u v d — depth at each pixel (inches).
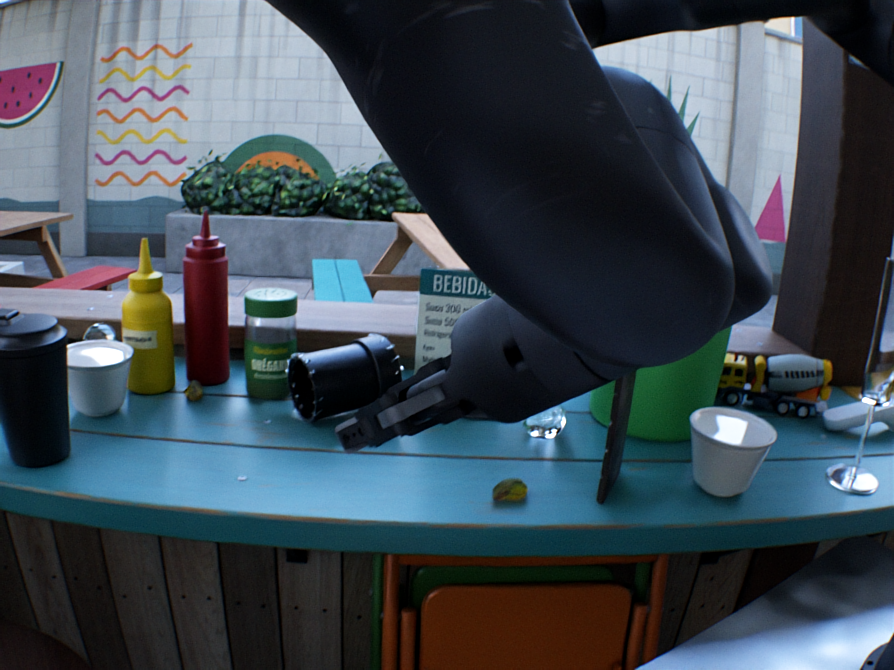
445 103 7.69
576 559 37.61
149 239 244.87
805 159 38.87
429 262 227.59
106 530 39.55
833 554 27.19
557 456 27.92
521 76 7.35
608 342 10.01
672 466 27.49
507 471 26.40
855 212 35.79
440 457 27.38
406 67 7.74
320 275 149.16
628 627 39.60
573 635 37.70
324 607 41.88
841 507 24.04
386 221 227.18
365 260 226.22
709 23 18.57
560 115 7.46
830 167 36.00
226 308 32.07
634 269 8.64
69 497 21.52
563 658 37.75
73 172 232.38
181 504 22.00
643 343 9.97
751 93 237.59
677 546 23.32
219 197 219.96
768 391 34.22
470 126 7.68
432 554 22.77
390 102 8.10
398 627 38.38
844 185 35.29
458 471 26.15
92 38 219.40
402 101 7.98
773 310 237.39
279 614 42.44
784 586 25.10
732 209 12.42
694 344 10.20
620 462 26.16
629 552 23.24
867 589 24.17
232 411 29.77
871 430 31.92
